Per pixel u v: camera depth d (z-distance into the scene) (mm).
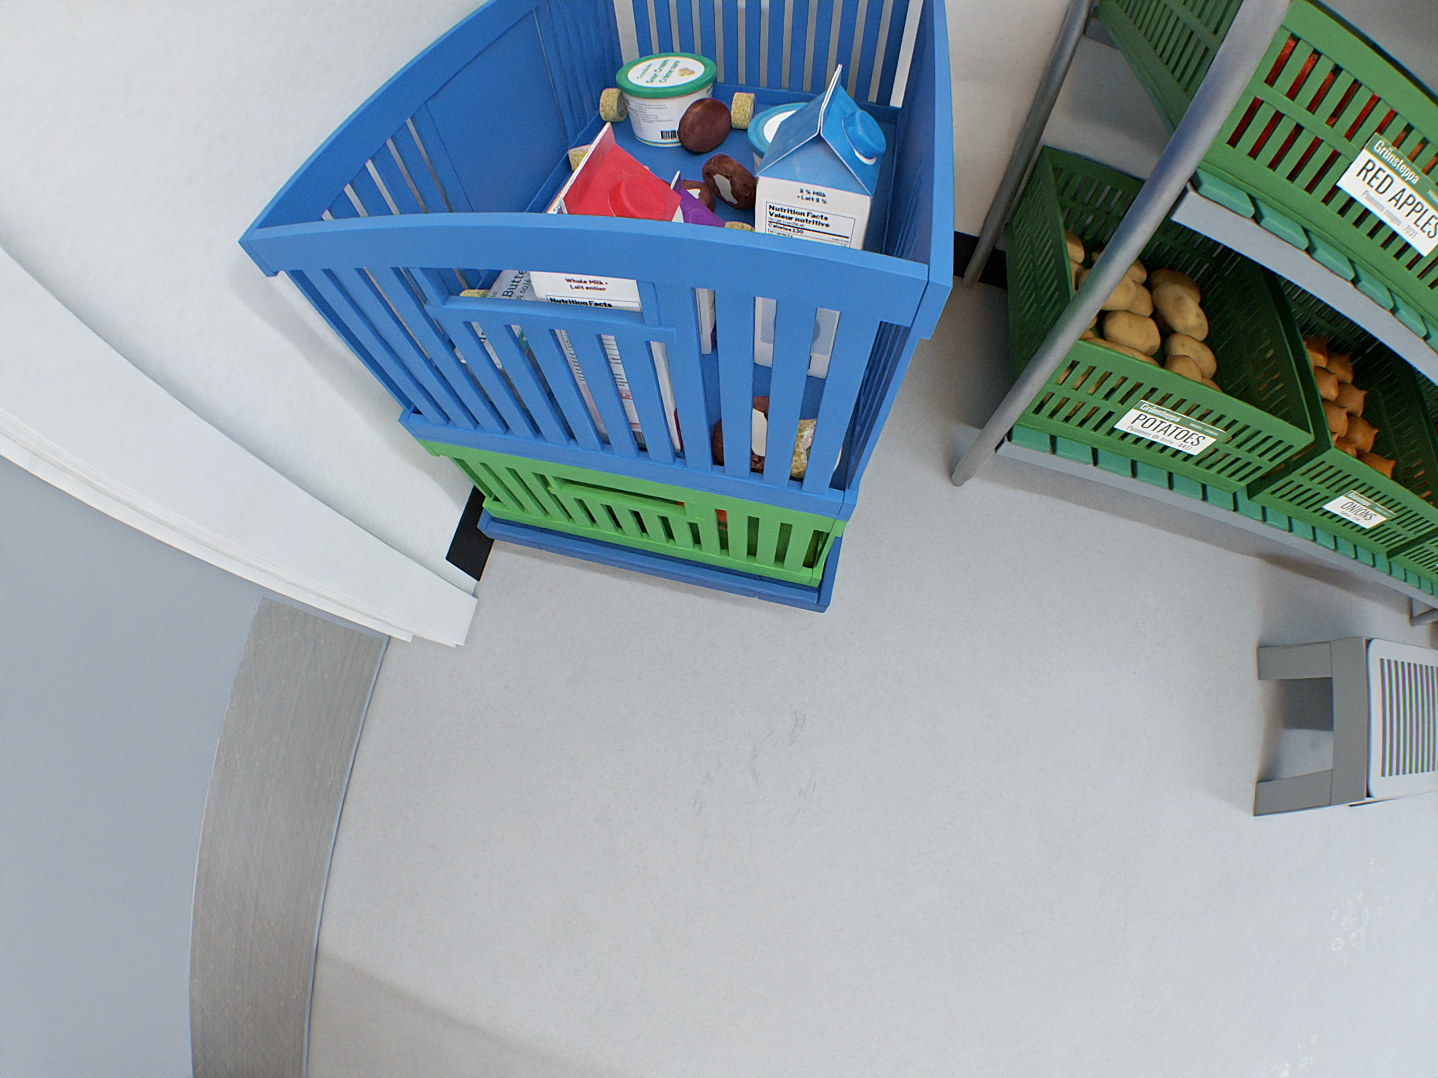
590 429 394
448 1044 572
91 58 101
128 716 331
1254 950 564
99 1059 194
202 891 404
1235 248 311
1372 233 246
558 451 437
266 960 492
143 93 149
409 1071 552
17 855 186
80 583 276
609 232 213
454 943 622
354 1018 574
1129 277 641
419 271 253
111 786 305
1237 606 744
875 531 791
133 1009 264
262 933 492
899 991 600
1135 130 559
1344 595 741
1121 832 650
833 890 647
